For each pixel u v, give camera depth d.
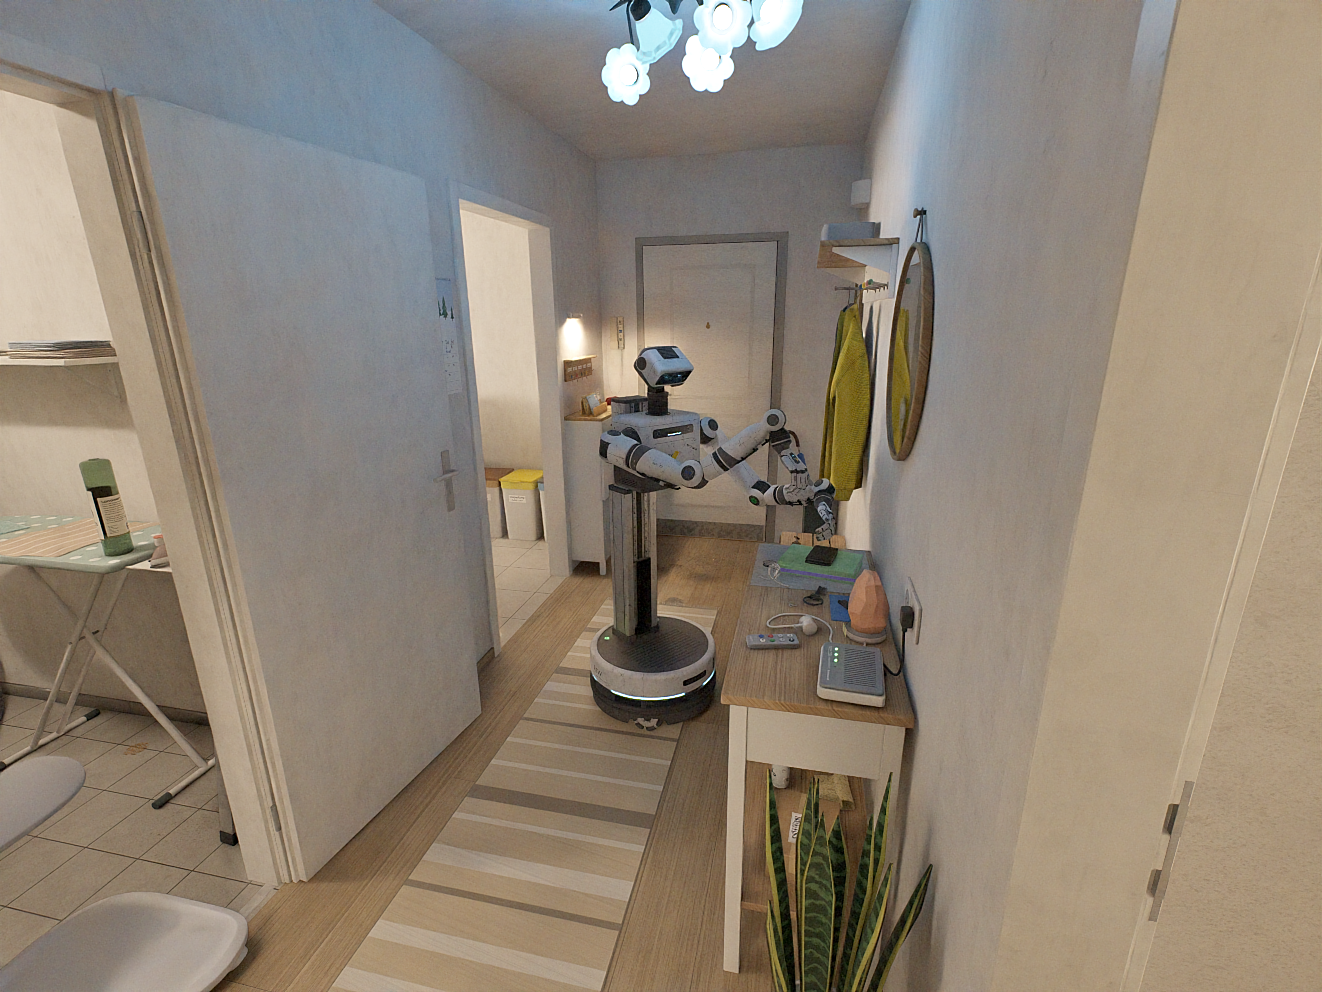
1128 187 0.505
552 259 3.395
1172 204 0.484
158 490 1.492
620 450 2.086
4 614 2.630
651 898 1.756
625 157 3.932
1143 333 0.512
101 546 1.999
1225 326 0.498
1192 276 0.494
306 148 1.604
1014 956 0.706
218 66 1.487
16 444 2.340
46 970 1.447
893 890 1.440
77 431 2.255
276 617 1.640
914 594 1.344
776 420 1.880
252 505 1.549
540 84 2.683
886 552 1.837
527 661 2.960
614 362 4.361
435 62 2.309
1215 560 0.547
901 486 1.633
